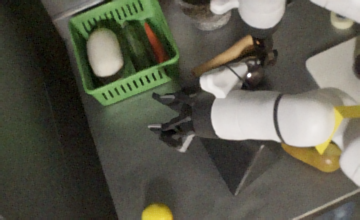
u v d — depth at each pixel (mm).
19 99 1067
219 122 847
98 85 1356
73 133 1475
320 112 708
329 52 1252
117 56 1304
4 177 800
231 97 841
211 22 1354
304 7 1353
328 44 1282
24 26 1399
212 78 830
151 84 1304
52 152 1157
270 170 1151
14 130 949
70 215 1084
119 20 1421
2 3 1250
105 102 1304
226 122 837
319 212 1100
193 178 1178
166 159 1215
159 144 1238
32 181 930
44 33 1441
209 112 860
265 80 1267
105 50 1304
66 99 1581
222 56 1288
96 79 1366
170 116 1270
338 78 1212
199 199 1150
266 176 1146
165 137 938
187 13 1313
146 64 1301
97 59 1301
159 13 1346
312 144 730
